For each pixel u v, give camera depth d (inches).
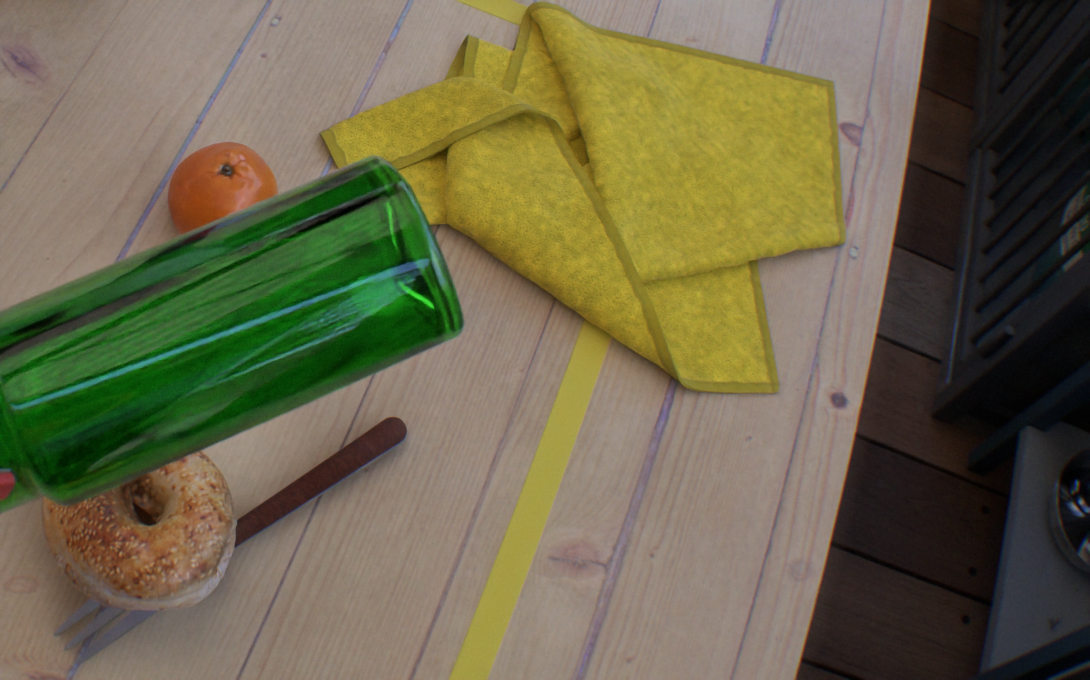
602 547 26.02
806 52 33.57
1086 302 49.31
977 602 55.19
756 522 26.67
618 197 29.34
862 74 33.47
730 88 32.47
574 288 28.21
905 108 33.08
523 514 26.19
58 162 29.04
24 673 23.35
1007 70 70.77
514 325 28.38
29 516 24.91
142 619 23.43
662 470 27.04
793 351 28.90
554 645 24.86
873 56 33.86
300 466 26.16
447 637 24.72
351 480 26.14
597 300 28.09
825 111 32.52
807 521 26.80
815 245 30.07
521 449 26.92
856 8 34.69
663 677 24.74
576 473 26.79
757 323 29.07
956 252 65.12
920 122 69.31
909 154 68.03
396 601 24.97
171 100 30.25
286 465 26.14
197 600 22.94
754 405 28.08
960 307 61.94
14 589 24.14
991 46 70.78
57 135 29.39
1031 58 65.33
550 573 25.62
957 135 69.23
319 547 25.35
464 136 29.84
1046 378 55.00
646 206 29.74
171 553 22.57
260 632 24.34
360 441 25.98
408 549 25.54
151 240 28.34
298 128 30.29
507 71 31.66
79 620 24.01
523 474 26.64
